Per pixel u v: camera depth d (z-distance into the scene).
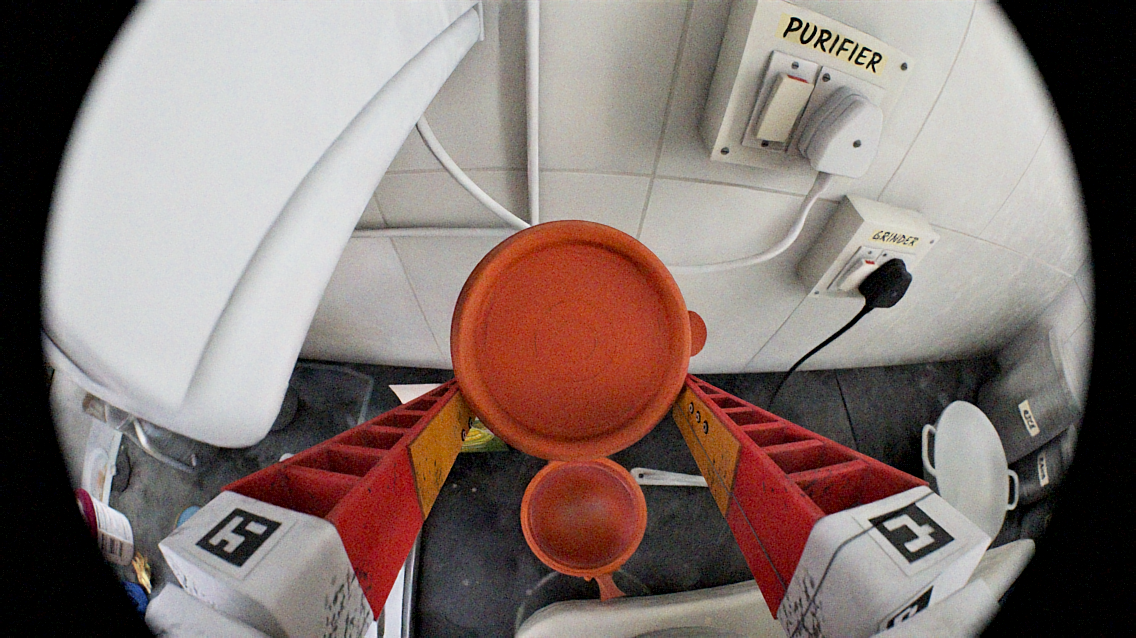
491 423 0.127
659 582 0.335
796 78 0.139
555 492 0.369
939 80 0.146
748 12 0.130
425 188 0.247
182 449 0.301
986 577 0.095
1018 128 0.144
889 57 0.124
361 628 0.052
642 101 0.197
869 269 0.246
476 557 0.344
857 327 0.400
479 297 0.131
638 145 0.221
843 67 0.136
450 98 0.193
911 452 0.411
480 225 0.277
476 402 0.126
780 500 0.066
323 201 0.056
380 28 0.063
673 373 0.136
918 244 0.232
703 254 0.302
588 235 0.136
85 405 0.421
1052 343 0.279
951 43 0.121
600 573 0.286
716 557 0.350
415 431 0.096
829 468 0.068
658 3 0.149
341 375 0.459
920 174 0.211
